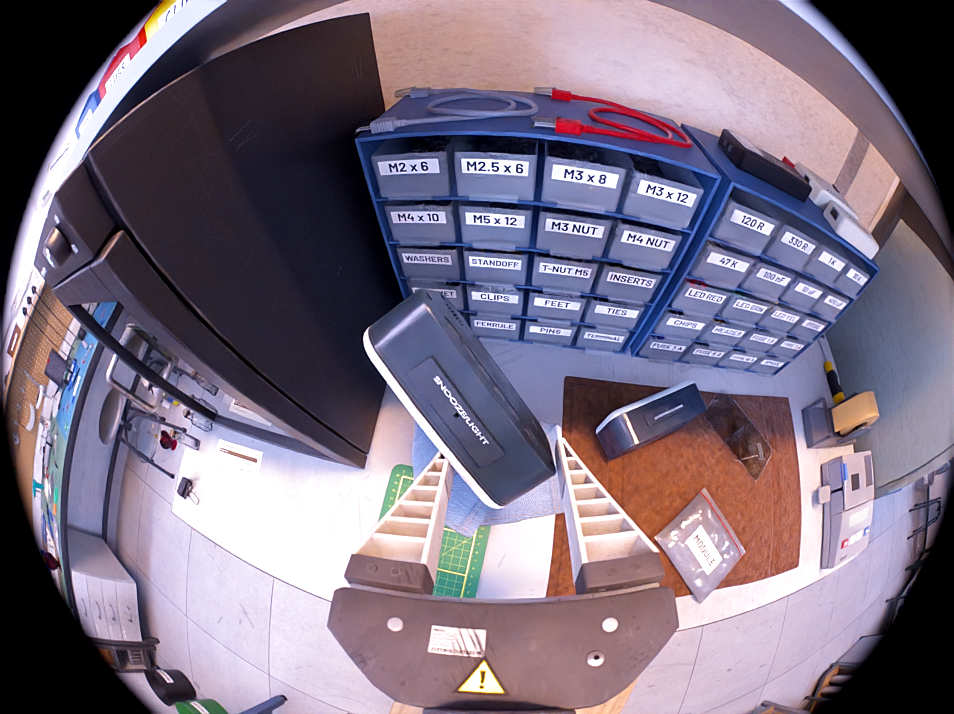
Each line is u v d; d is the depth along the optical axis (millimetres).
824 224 182
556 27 231
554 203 262
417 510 149
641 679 719
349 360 314
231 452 386
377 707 686
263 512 347
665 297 343
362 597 96
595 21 212
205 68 64
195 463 373
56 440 399
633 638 74
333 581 310
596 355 454
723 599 269
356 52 184
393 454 393
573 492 150
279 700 579
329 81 171
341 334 292
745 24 71
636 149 199
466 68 300
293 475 375
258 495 358
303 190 193
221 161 110
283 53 111
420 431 373
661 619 78
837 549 218
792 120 210
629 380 434
